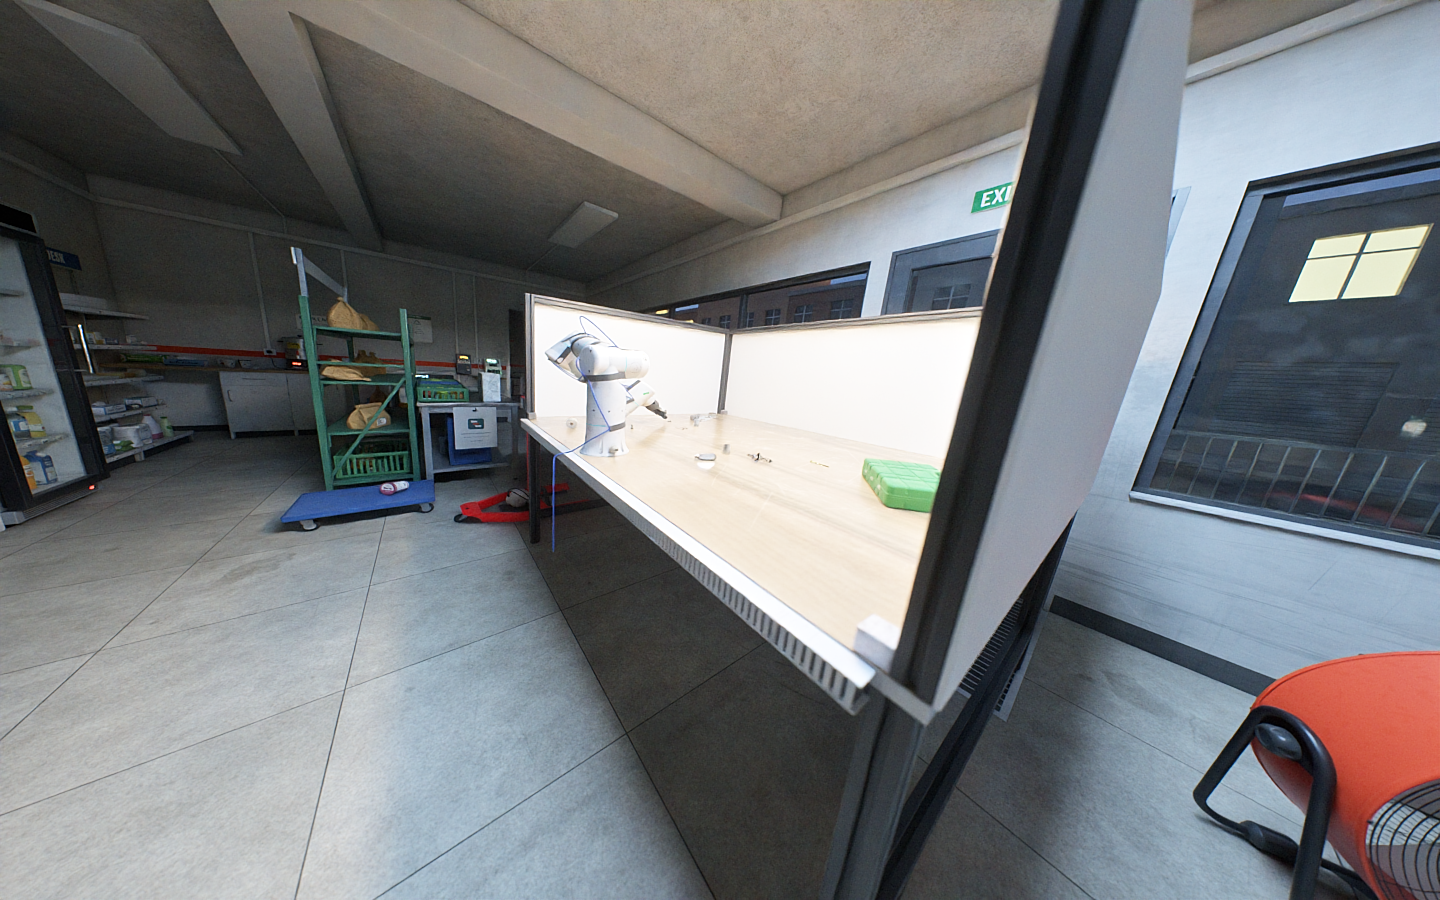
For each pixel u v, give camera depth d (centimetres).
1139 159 28.4
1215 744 102.0
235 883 63.1
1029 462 29.3
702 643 126.8
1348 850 59.4
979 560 27.5
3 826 68.3
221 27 152.9
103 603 126.2
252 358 380.0
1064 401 33.5
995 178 165.8
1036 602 118.6
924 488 78.7
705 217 306.0
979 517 27.4
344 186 259.7
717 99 173.9
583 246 402.2
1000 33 132.7
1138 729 105.0
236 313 366.7
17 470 166.7
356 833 70.7
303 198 324.1
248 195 325.8
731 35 140.7
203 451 304.9
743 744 93.0
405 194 301.5
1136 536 138.6
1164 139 34.4
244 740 85.9
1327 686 67.3
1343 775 60.1
